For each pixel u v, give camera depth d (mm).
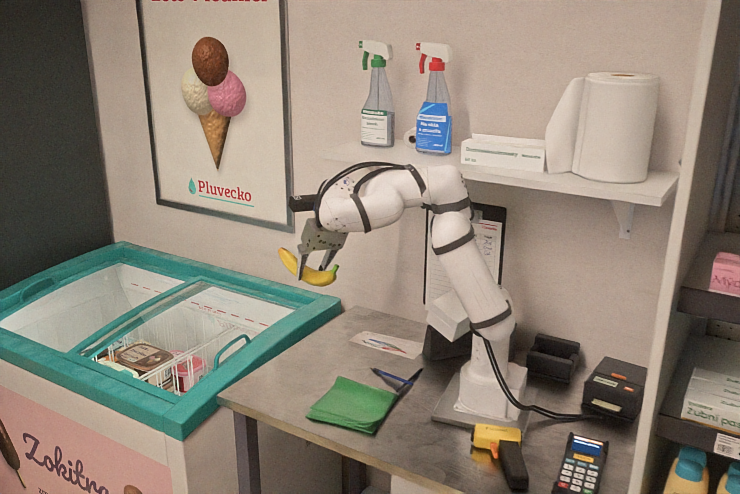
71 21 2300
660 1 1416
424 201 1378
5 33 2119
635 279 1606
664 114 1472
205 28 2088
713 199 1402
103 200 2538
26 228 2296
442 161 1583
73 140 2387
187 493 1632
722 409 1143
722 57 1063
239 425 1626
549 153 1465
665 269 1062
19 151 2226
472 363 1505
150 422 1622
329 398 1555
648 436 1155
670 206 1519
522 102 1631
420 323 1954
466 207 1380
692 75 1423
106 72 2394
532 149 1479
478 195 1762
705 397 1175
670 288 1066
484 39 1638
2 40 2115
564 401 1572
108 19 2313
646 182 1403
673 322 1160
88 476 1861
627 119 1344
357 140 1823
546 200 1668
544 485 1297
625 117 1343
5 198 2215
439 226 1315
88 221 2499
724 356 1407
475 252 1301
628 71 1487
